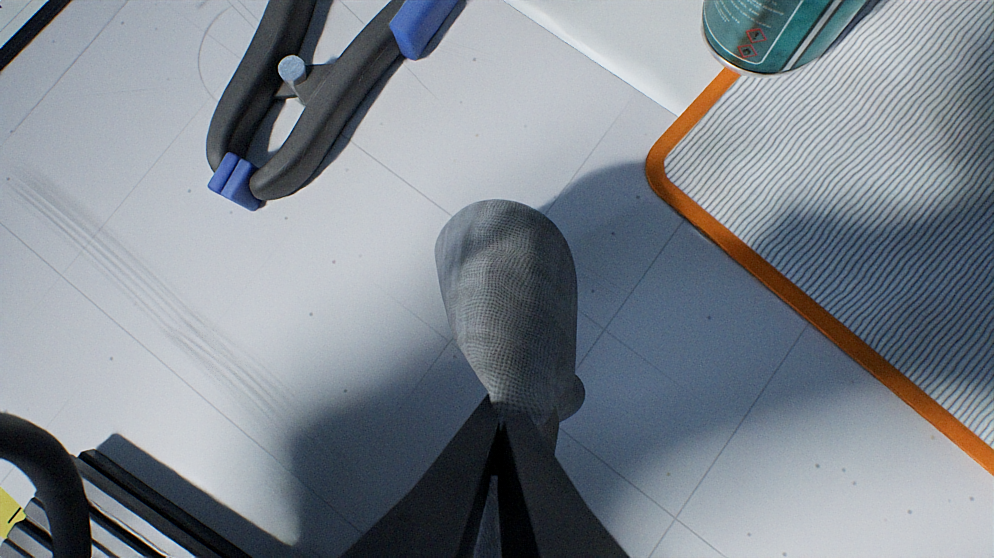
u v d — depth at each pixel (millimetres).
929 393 222
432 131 255
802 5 195
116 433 244
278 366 244
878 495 221
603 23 256
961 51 241
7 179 265
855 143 238
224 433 241
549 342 126
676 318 236
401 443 236
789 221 235
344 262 249
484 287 132
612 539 73
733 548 222
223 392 244
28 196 263
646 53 253
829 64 244
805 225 235
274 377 243
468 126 254
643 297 238
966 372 222
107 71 270
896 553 218
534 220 152
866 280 230
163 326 250
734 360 232
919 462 222
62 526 93
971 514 218
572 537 73
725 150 241
